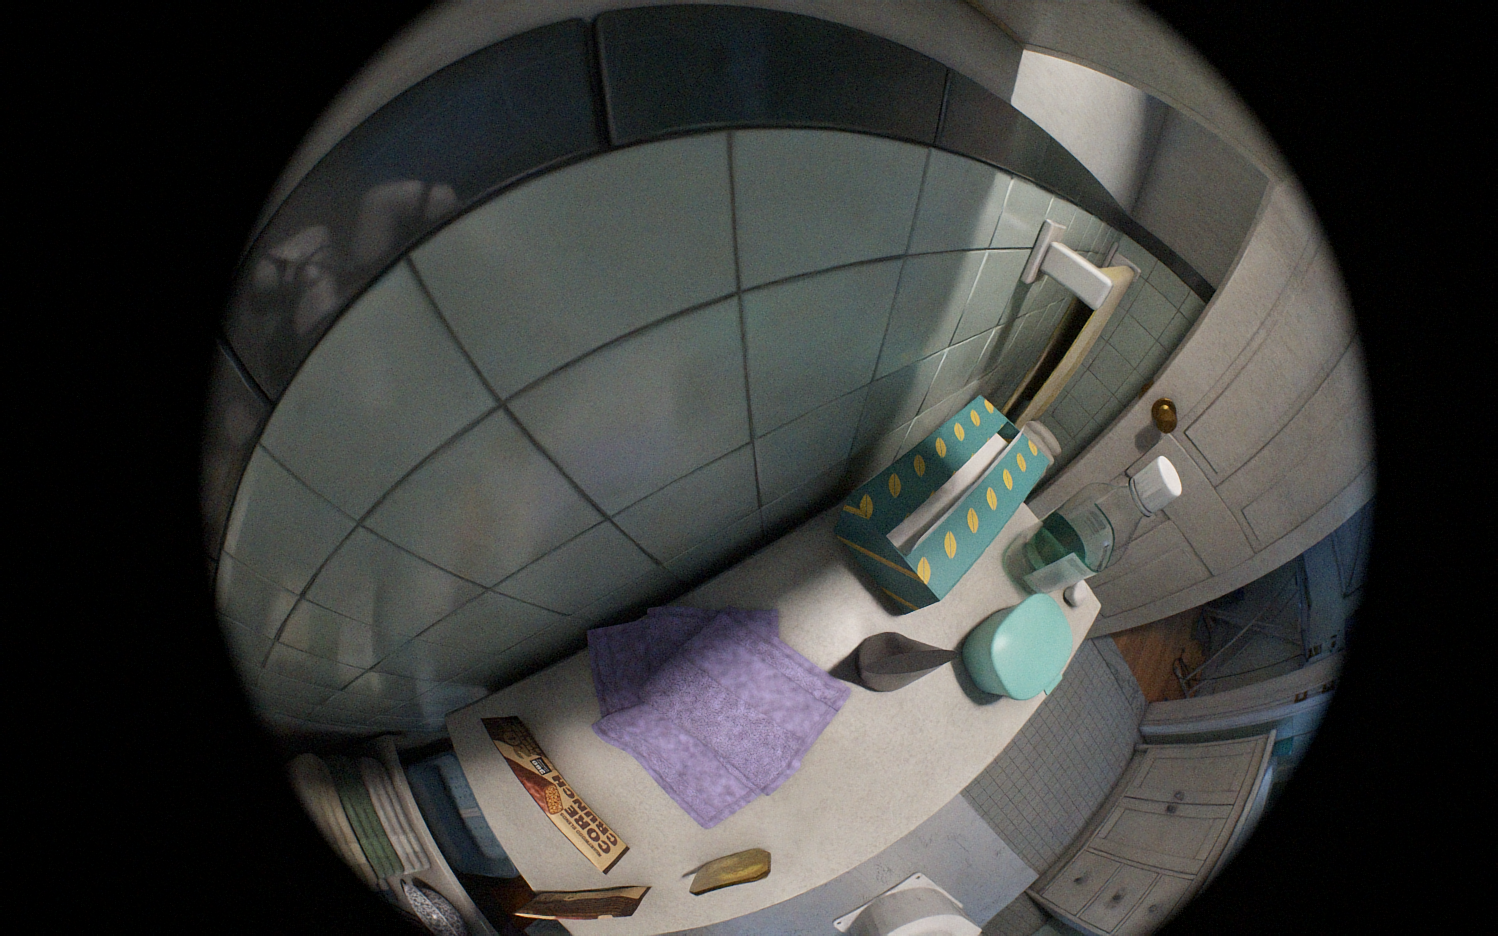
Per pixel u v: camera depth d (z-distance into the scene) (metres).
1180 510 0.425
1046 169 0.136
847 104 0.072
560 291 0.083
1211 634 0.767
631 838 0.165
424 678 0.156
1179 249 0.262
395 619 0.103
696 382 0.155
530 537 0.155
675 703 0.221
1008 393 0.675
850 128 0.082
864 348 0.214
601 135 0.054
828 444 0.296
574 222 0.069
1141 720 0.665
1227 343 0.192
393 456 0.068
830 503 0.440
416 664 0.139
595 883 0.117
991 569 0.326
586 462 0.147
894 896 0.148
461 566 0.128
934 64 0.058
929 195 0.130
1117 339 0.546
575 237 0.073
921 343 0.253
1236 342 0.171
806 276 0.142
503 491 0.122
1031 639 0.220
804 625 0.298
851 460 0.363
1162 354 0.438
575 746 0.214
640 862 0.149
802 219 0.114
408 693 0.147
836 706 0.253
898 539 0.278
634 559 0.247
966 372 0.376
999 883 0.134
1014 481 0.288
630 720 0.213
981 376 0.430
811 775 0.220
